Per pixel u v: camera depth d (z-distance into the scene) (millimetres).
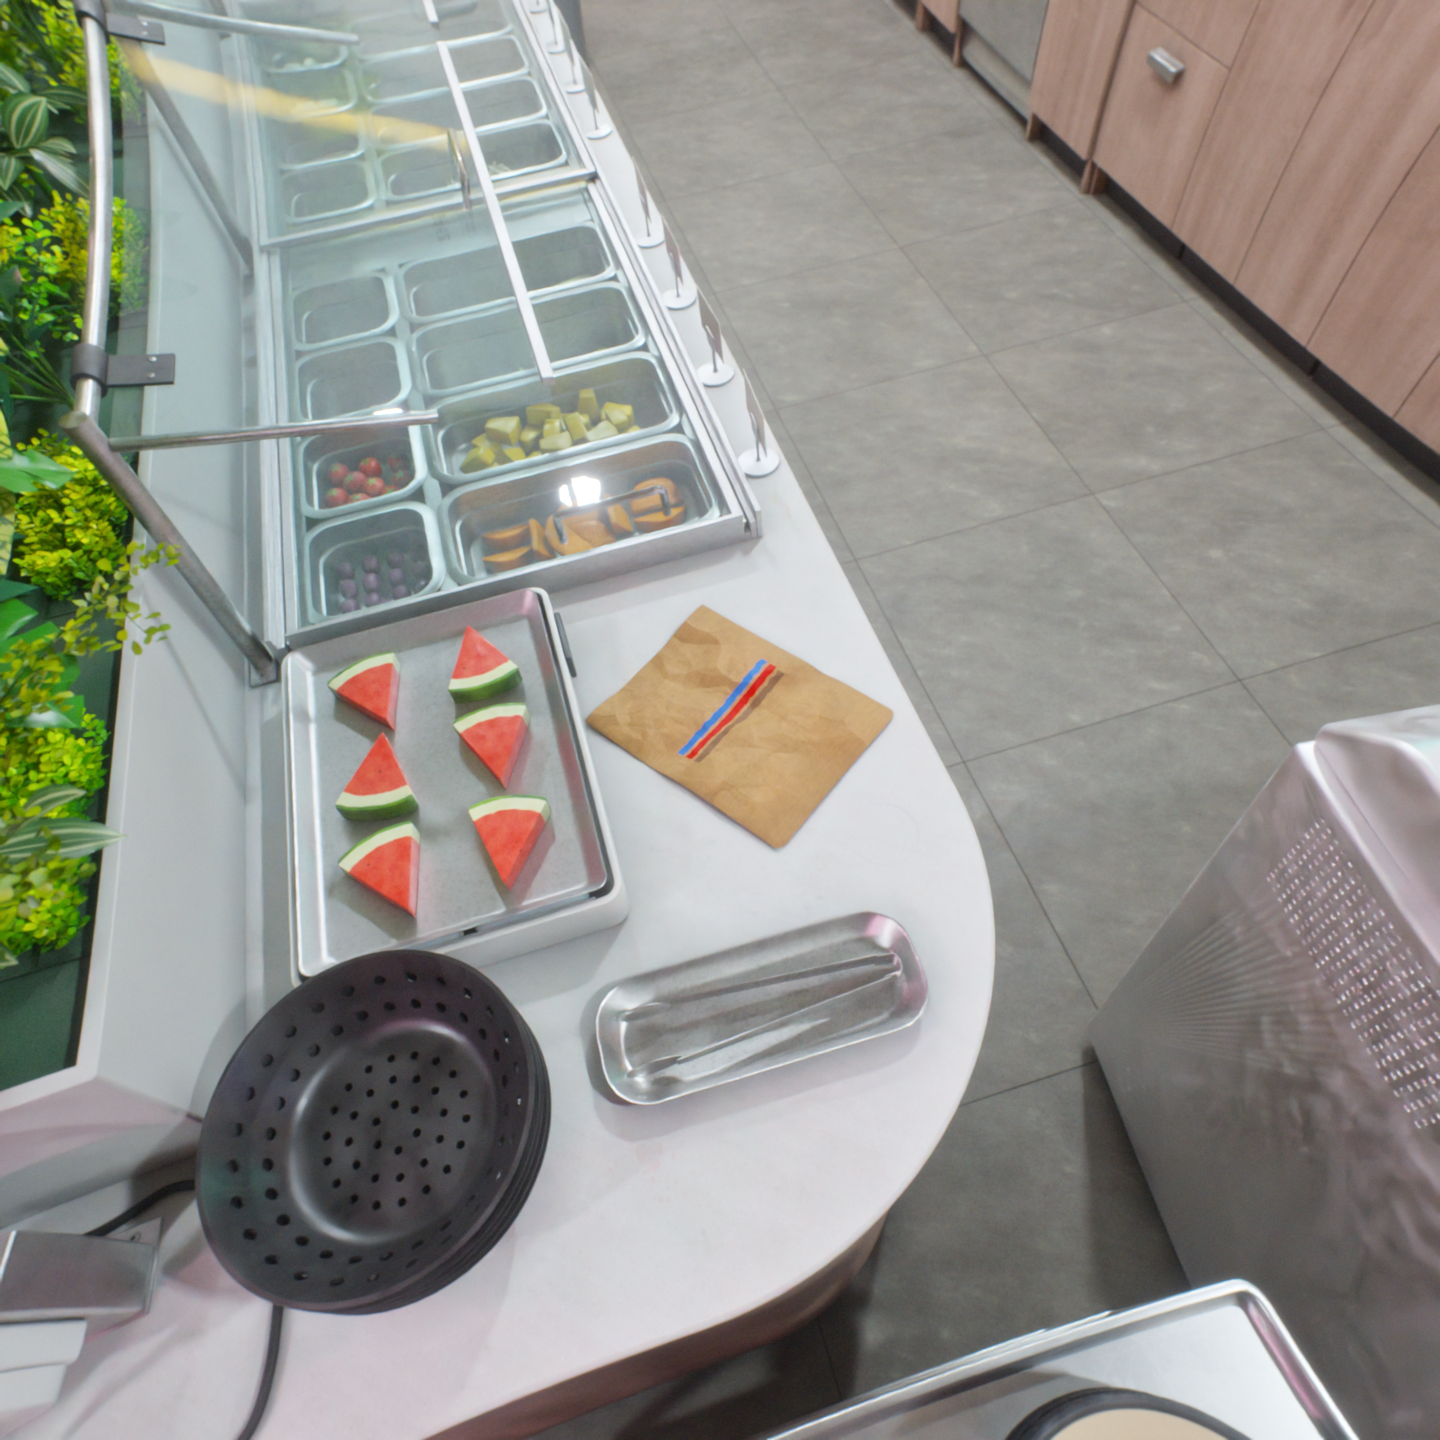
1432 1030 797
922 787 873
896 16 3911
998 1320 1396
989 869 1791
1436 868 772
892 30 3850
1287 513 2228
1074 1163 1501
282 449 1203
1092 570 2183
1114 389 2529
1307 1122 993
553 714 901
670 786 897
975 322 2747
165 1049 677
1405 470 2269
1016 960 1690
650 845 864
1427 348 2117
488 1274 682
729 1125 723
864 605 2185
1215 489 2292
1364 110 2162
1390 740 795
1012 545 2248
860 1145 708
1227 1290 671
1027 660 2056
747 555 1059
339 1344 668
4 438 707
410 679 943
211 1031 744
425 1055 713
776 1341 1398
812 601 1012
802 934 787
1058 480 2356
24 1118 611
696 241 3123
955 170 3228
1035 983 1664
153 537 864
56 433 930
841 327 2790
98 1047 609
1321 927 901
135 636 810
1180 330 2642
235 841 882
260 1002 812
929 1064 736
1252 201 2443
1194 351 2587
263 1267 605
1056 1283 1415
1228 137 2476
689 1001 765
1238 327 2625
